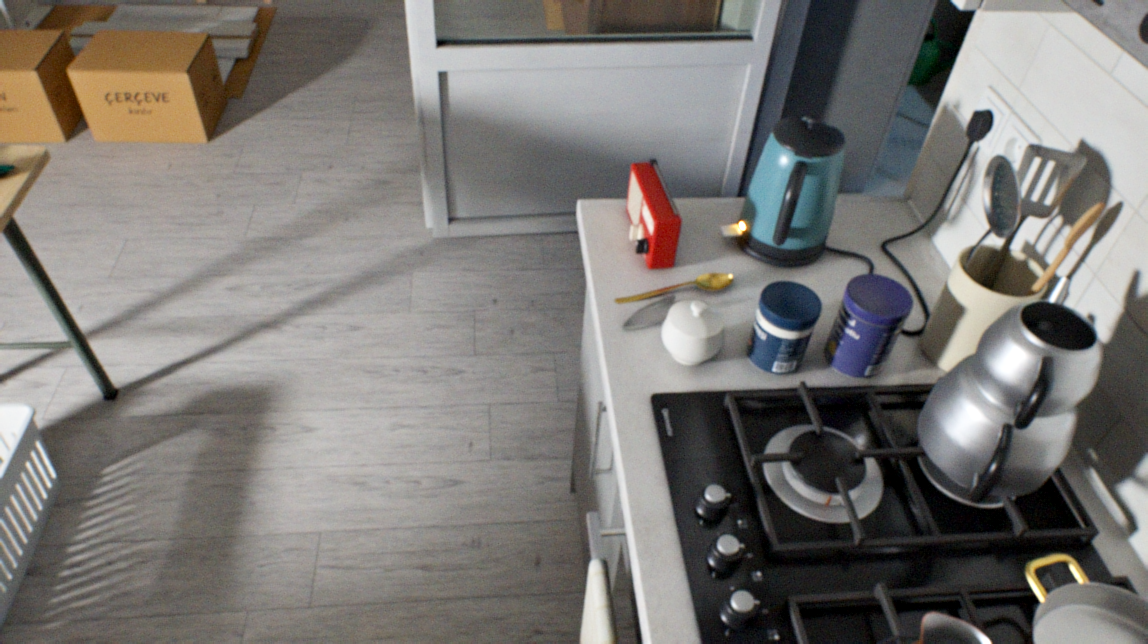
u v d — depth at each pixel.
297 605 1.850
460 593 1.891
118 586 1.862
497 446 2.198
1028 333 0.898
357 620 1.832
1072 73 1.104
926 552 0.987
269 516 2.011
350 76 3.611
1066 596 0.890
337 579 1.900
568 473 2.147
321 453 2.153
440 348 2.449
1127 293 1.019
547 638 1.824
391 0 4.203
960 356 1.190
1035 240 1.187
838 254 1.410
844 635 0.906
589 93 2.537
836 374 1.204
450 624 1.836
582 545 1.840
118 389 2.274
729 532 0.994
